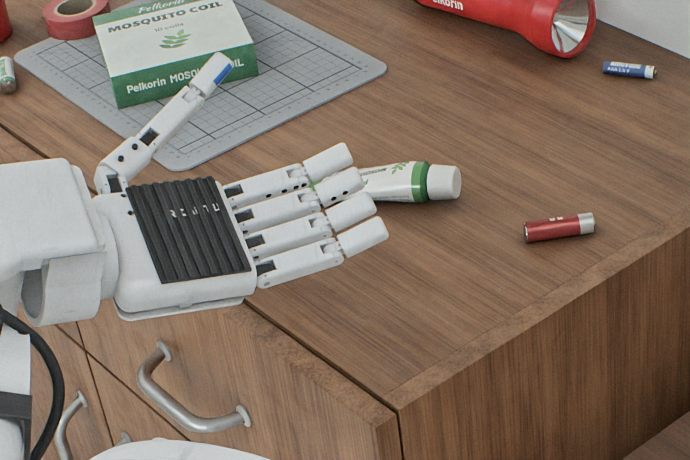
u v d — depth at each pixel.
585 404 1.085
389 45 1.304
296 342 1.019
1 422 0.773
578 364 1.055
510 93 1.221
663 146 1.139
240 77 1.282
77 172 0.850
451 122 1.198
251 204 0.939
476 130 1.185
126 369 1.286
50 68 1.344
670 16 1.225
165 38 1.289
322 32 1.331
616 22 1.282
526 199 1.107
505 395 1.017
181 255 0.882
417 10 1.347
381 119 1.213
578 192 1.106
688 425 1.086
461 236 1.082
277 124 1.223
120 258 0.874
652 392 1.136
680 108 1.177
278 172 0.940
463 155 1.160
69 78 1.325
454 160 1.156
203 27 1.295
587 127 1.171
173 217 0.897
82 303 0.858
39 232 0.811
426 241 1.082
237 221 0.923
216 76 0.955
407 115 1.213
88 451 1.516
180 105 0.947
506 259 1.056
